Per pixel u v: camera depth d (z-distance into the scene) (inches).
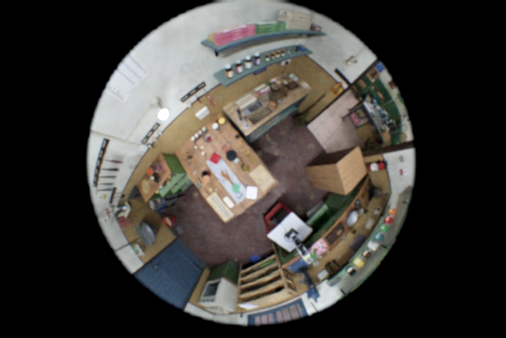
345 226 40.98
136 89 12.32
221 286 40.26
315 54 29.84
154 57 9.74
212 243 72.26
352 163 42.75
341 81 30.70
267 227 52.51
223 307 24.24
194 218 74.11
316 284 25.46
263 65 26.49
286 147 78.52
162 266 35.01
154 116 23.29
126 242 24.26
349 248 31.29
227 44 13.25
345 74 26.13
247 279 48.30
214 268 64.64
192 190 76.03
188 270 49.58
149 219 55.72
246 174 45.69
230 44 13.24
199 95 30.70
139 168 32.17
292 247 44.49
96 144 8.38
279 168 77.29
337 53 20.89
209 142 46.86
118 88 7.62
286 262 40.52
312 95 53.41
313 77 42.64
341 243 38.63
